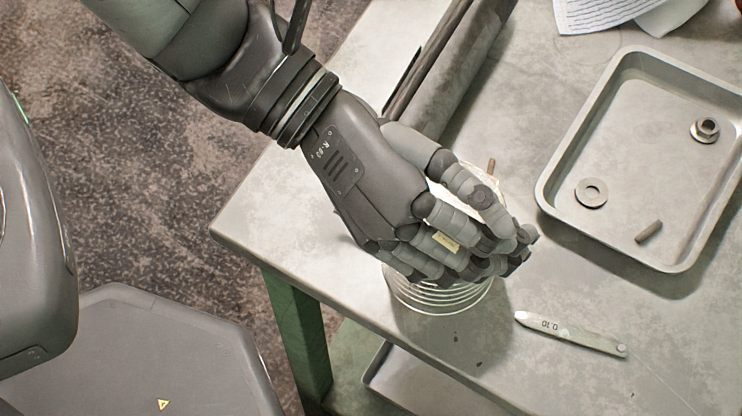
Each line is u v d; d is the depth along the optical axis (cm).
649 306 94.7
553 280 95.9
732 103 101.0
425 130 96.8
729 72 104.3
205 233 187.4
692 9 104.6
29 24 205.8
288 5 206.7
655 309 94.6
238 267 184.7
